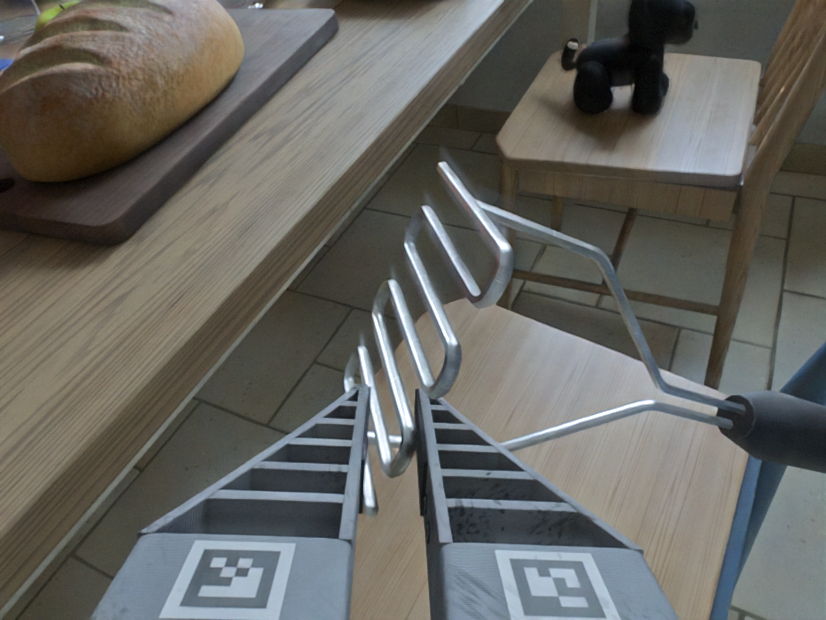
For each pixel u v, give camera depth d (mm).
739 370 1170
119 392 314
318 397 1251
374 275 1496
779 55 963
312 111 508
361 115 492
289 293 1488
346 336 1363
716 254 1398
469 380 656
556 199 1440
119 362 330
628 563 114
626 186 923
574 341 675
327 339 1364
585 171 920
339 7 673
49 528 286
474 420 619
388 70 545
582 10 1240
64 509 291
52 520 286
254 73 532
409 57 558
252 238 393
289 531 129
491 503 131
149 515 1111
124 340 341
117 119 421
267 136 487
